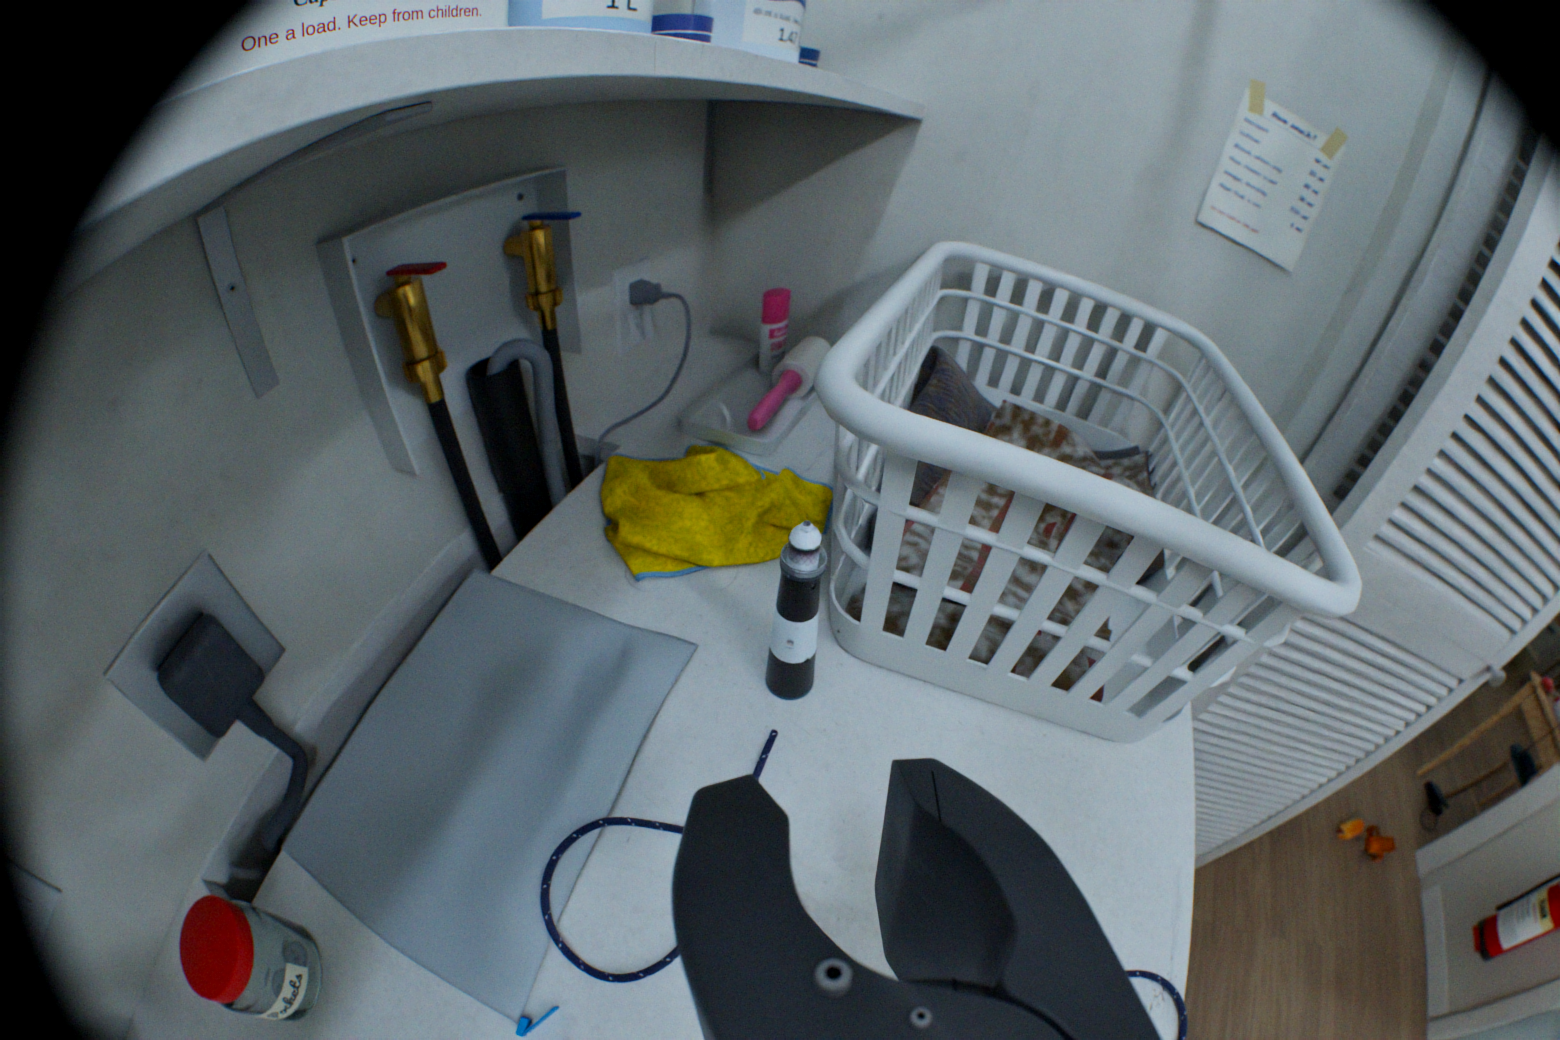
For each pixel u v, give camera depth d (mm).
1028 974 81
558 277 428
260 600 268
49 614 93
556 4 138
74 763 114
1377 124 248
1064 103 413
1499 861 905
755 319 762
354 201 212
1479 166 164
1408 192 268
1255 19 234
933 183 541
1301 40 225
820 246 648
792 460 593
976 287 591
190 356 153
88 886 111
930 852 126
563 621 420
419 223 272
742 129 538
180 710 205
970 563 488
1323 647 584
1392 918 1161
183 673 188
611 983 269
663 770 360
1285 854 1311
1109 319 565
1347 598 226
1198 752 828
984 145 485
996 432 590
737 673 416
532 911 274
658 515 495
